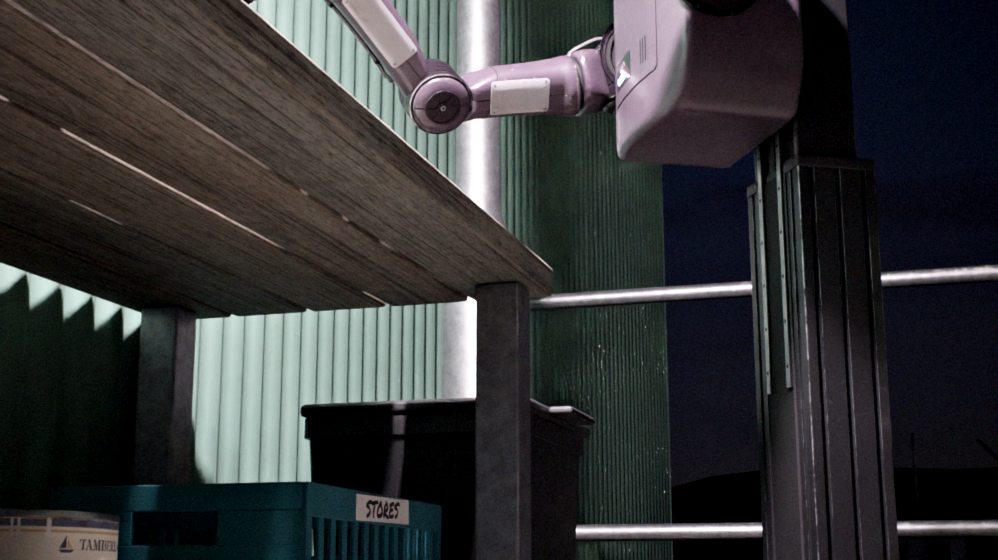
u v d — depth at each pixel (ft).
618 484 17.146
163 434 6.268
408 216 4.881
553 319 14.664
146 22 3.225
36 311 5.974
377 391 9.716
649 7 5.844
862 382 5.637
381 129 4.250
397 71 6.366
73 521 3.416
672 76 5.634
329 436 6.826
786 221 5.858
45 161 4.271
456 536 6.554
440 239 5.197
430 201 4.693
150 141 4.077
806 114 5.903
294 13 8.802
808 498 5.561
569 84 6.609
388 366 9.829
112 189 4.566
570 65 6.628
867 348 5.675
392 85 10.294
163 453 6.248
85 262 5.581
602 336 16.833
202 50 3.390
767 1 5.681
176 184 4.507
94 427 6.338
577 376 15.505
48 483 5.922
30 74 3.552
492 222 5.337
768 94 5.664
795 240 5.798
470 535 6.533
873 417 5.614
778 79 5.657
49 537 3.368
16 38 3.321
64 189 4.568
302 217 4.899
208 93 3.683
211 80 3.589
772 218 6.008
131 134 4.016
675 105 5.621
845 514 5.496
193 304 6.390
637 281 19.192
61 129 4.022
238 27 3.360
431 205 4.741
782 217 5.885
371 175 4.402
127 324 6.673
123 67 3.502
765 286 6.016
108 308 6.490
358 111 4.077
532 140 14.171
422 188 4.581
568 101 6.652
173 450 6.273
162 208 4.790
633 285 18.927
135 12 3.169
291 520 4.409
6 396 5.699
